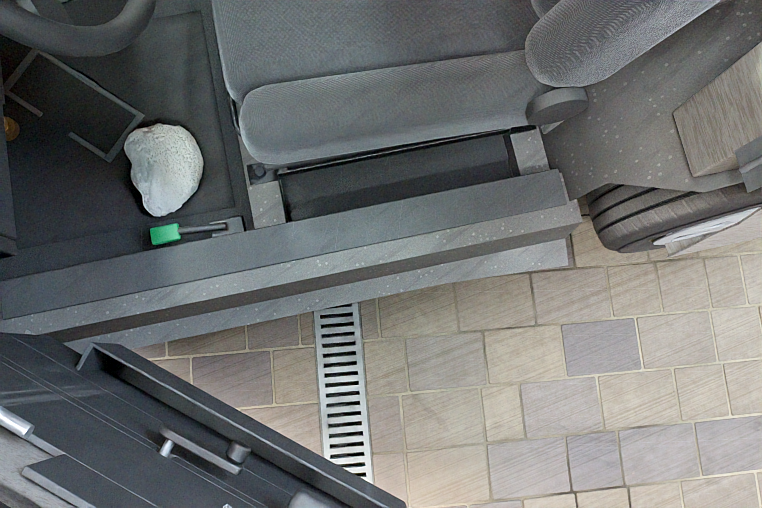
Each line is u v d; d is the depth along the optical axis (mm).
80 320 1041
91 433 670
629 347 1420
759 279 1456
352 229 1074
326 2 888
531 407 1391
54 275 1046
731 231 823
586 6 725
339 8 889
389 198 1146
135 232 1122
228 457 735
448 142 1112
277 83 851
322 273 1067
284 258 1062
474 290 1433
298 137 836
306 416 1374
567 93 858
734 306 1445
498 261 1195
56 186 1130
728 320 1437
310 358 1395
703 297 1445
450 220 1082
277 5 877
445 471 1362
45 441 582
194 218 1130
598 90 1003
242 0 872
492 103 878
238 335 1400
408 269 1163
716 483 1373
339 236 1071
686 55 904
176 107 1162
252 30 865
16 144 1141
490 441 1376
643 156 952
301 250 1065
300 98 831
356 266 1070
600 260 1452
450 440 1374
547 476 1366
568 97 857
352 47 880
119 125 1153
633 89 958
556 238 1181
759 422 1399
